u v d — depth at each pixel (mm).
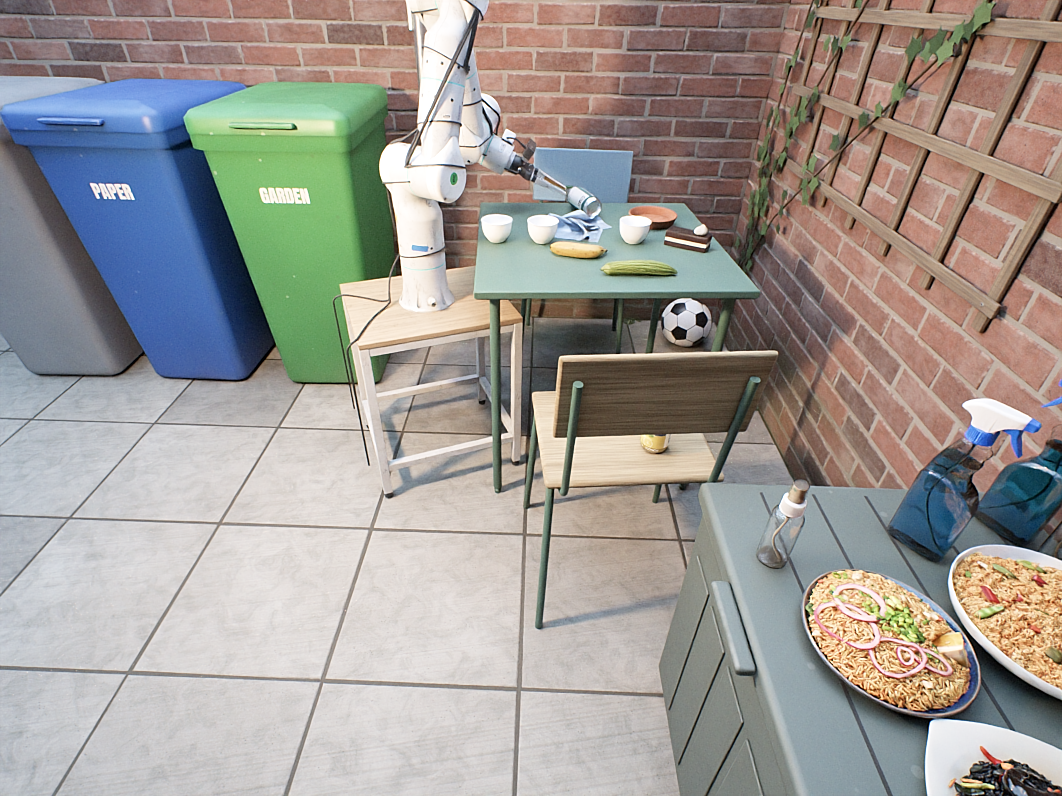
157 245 1894
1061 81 961
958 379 1169
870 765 640
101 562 1577
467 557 1609
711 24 2069
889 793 618
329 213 1807
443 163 1354
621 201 2308
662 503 1789
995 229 1085
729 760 858
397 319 1570
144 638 1397
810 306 1807
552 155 2252
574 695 1299
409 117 2286
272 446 1983
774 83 2144
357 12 2085
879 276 1453
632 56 2137
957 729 655
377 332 1509
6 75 2248
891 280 1400
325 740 1214
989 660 744
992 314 1058
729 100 2212
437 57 1285
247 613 1456
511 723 1247
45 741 1204
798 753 649
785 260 2002
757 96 2199
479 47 2138
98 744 1201
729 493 984
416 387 2048
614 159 2236
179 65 2208
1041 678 687
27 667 1335
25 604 1469
